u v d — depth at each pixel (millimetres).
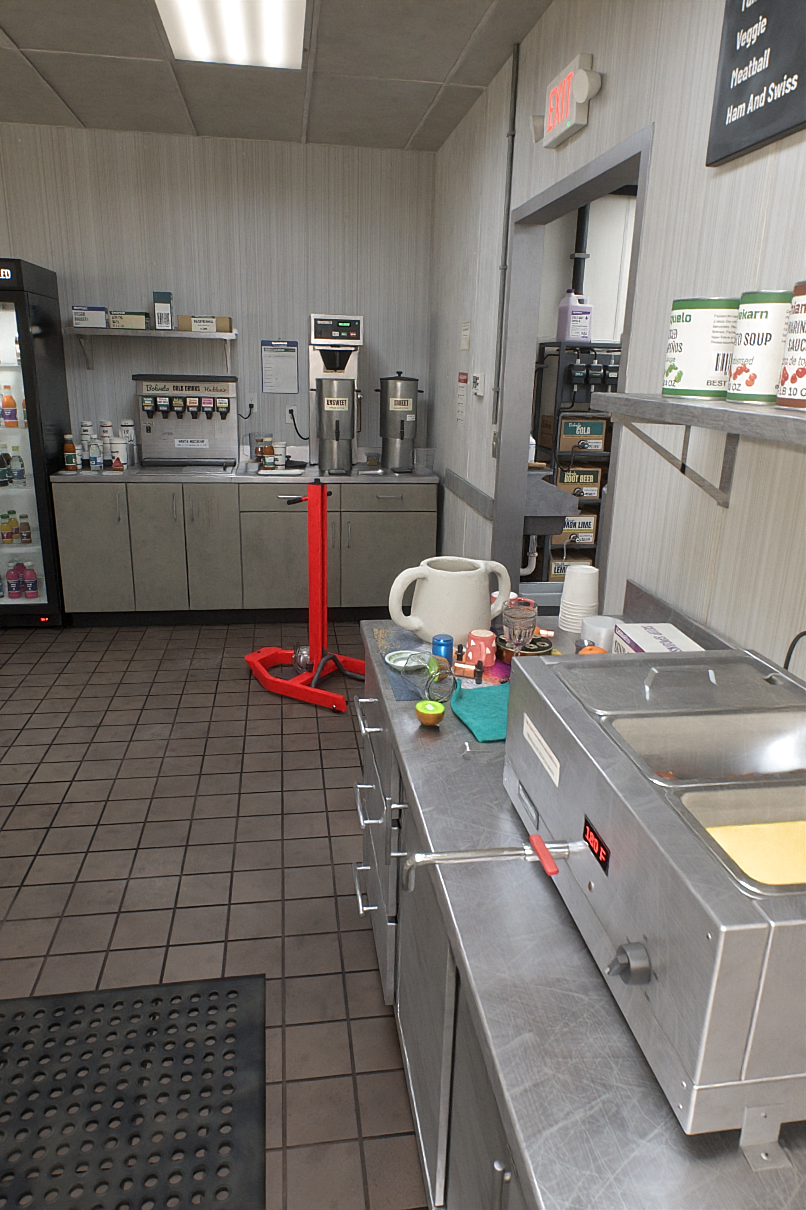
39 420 4234
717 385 1456
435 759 1359
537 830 1076
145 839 2641
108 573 4514
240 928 2244
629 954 750
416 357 5093
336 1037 1893
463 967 907
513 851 950
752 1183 666
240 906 2333
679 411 1313
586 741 923
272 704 3696
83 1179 1541
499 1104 759
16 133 4412
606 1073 766
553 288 5093
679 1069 694
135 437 4879
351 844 2645
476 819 1184
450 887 1030
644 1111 728
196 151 4568
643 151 2062
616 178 2387
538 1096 740
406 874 934
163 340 4839
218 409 4692
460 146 4130
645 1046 760
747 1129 691
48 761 3124
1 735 3324
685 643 1665
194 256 4728
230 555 4588
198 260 4737
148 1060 1817
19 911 2287
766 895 666
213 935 2214
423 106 3904
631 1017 790
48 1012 1927
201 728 3435
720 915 636
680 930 687
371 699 1921
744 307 1305
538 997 855
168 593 4600
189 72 3522
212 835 2673
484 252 3691
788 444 1505
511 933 950
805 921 633
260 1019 1924
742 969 637
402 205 4816
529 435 3469
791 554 1502
